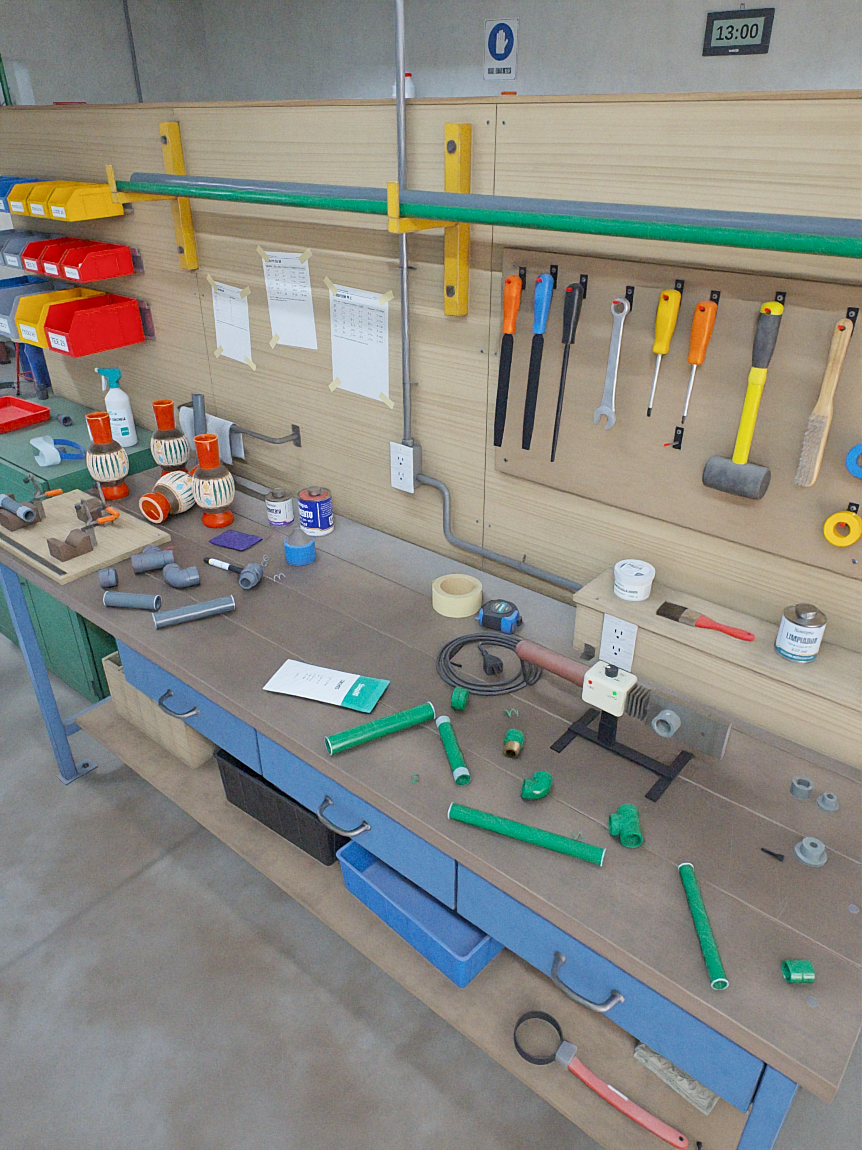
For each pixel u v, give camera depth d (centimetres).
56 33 433.3
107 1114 170.2
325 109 171.7
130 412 252.6
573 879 115.4
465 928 183.8
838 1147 164.4
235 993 193.6
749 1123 107.1
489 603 173.4
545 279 147.3
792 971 100.3
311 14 440.0
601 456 159.2
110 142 223.9
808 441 128.4
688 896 111.2
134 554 200.7
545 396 162.2
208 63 503.1
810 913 110.4
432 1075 177.0
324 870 198.6
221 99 508.3
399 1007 190.5
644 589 155.3
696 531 153.9
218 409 240.4
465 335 171.1
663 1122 147.5
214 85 507.5
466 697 146.7
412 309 177.6
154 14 469.0
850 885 114.4
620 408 152.4
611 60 349.5
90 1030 185.8
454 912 187.5
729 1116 149.6
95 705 257.3
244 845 205.4
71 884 221.2
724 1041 104.3
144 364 257.1
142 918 211.8
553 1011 167.2
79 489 241.3
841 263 121.0
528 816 125.8
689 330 138.1
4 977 197.3
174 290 231.4
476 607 176.7
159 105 204.7
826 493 133.9
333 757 137.5
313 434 216.4
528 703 150.2
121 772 259.0
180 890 219.4
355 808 143.0
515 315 155.1
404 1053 181.1
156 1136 166.5
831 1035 95.8
